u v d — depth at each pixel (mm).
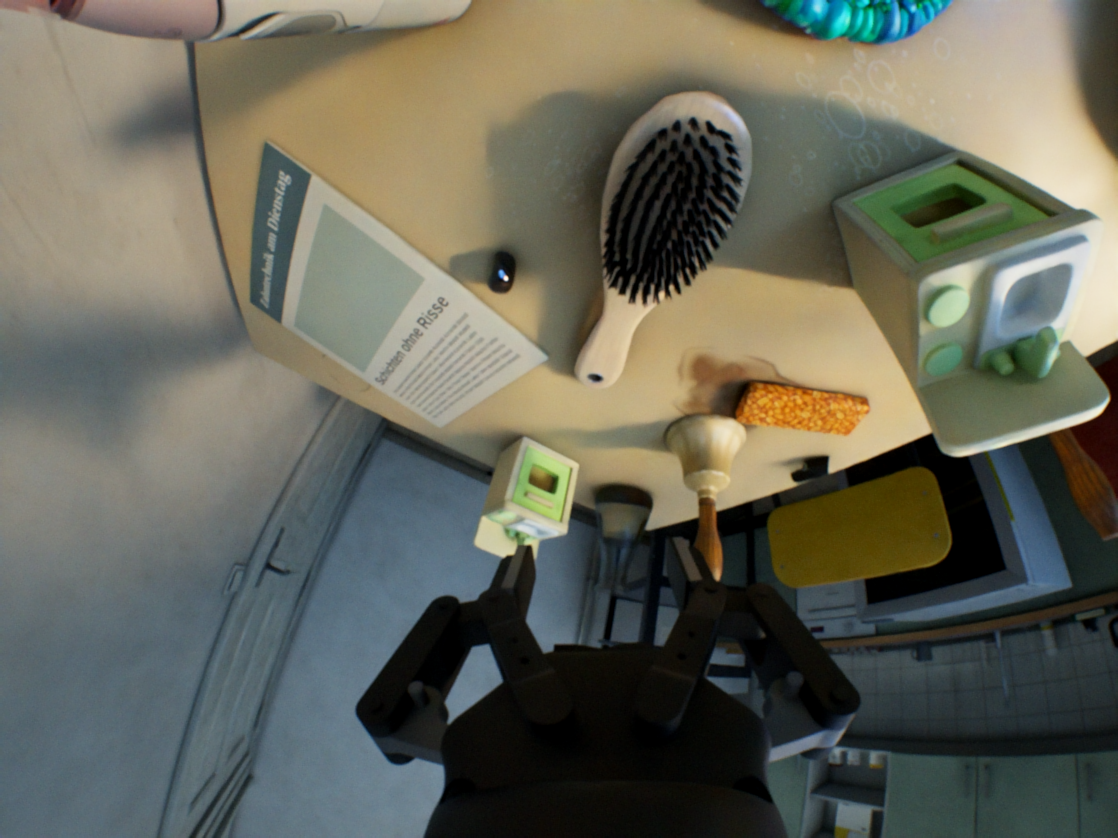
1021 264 55
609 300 201
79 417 151
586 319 248
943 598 486
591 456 413
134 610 258
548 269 219
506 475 388
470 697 1702
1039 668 580
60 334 114
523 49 111
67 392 134
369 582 1733
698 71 106
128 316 178
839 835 808
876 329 186
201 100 117
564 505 398
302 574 1369
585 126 140
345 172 173
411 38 107
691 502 466
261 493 651
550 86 125
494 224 197
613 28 98
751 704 1842
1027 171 70
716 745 56
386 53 112
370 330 296
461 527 2167
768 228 161
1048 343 57
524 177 169
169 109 116
